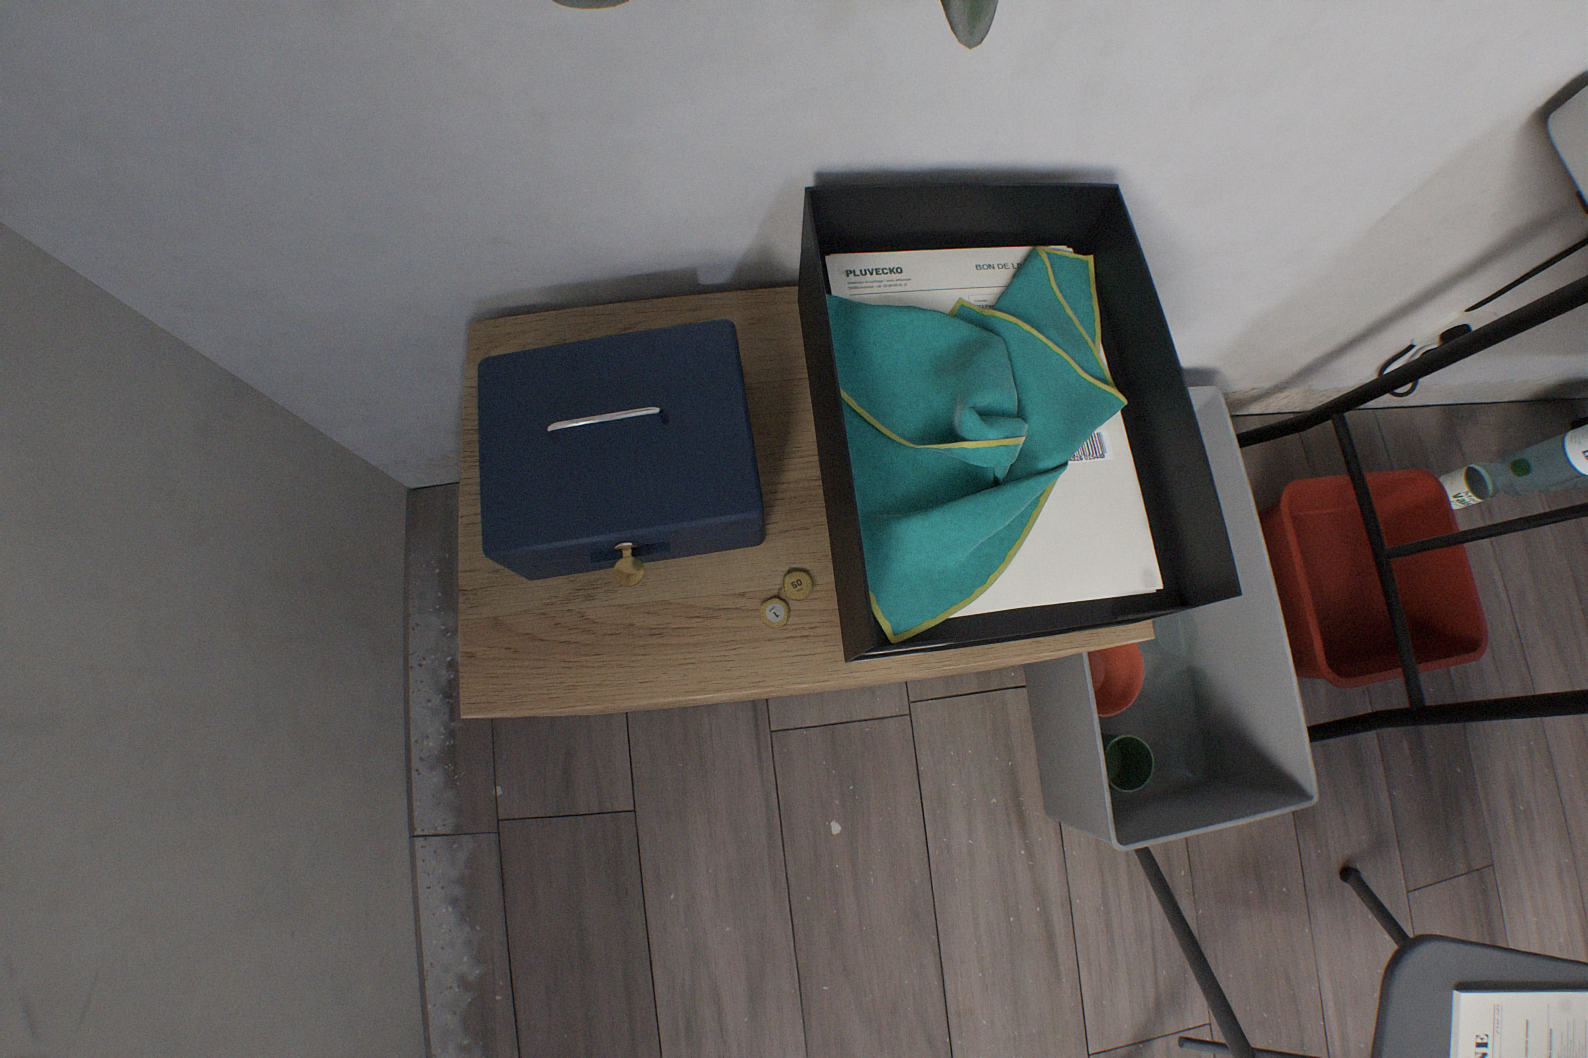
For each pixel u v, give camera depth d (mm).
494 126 400
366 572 854
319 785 695
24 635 382
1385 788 934
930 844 898
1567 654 1002
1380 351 872
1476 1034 437
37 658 390
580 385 471
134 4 271
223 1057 486
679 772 909
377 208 448
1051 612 454
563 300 603
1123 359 500
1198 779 925
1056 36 376
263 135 366
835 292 504
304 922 627
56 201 370
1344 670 920
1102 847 903
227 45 305
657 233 532
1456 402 1121
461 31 330
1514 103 420
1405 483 953
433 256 512
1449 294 716
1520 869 906
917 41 377
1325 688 970
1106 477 478
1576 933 880
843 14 355
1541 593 1029
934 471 471
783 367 577
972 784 920
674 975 842
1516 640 1004
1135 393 490
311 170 401
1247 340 816
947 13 248
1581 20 346
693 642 518
